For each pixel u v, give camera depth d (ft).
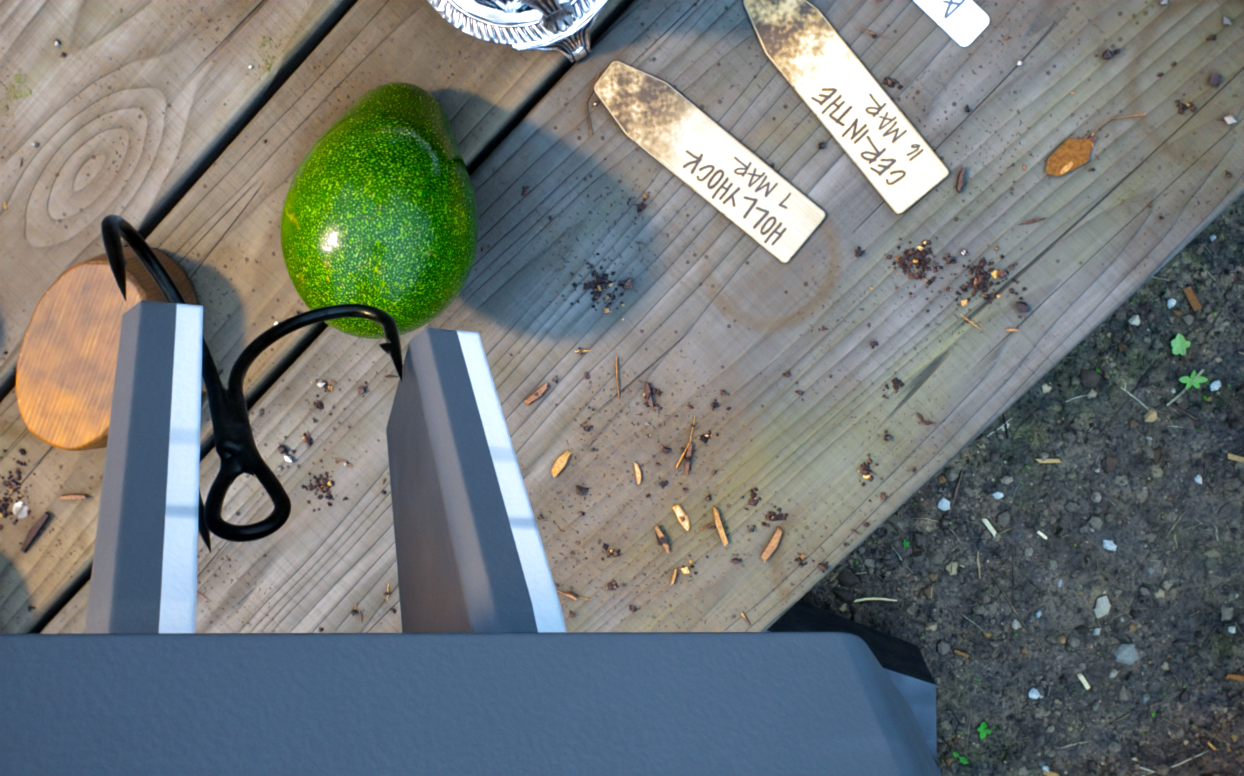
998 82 1.496
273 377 1.677
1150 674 4.251
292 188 1.331
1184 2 1.463
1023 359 1.544
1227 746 4.266
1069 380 4.123
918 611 4.286
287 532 1.666
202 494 1.669
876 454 1.578
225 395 0.481
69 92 1.601
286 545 1.669
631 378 1.592
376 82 1.563
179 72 1.584
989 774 4.355
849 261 1.544
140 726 0.272
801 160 1.531
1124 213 1.506
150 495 0.376
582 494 1.613
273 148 1.588
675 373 1.586
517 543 0.406
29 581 1.711
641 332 1.581
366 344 1.616
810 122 1.523
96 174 1.614
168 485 0.382
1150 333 4.077
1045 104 1.495
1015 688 4.294
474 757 0.293
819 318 1.558
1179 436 4.120
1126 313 4.077
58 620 1.718
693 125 1.529
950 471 4.196
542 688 0.315
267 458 1.653
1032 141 1.503
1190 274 4.038
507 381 1.607
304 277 1.304
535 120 1.553
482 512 0.415
